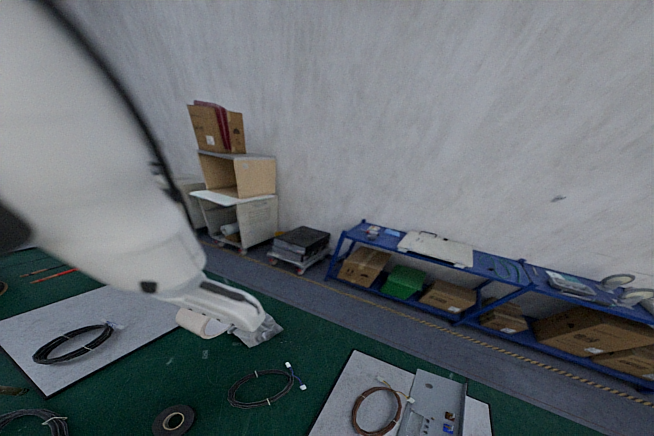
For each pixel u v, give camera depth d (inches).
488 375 57.70
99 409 17.16
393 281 68.89
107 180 3.09
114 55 72.89
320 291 79.86
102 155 2.87
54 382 18.08
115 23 64.90
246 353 22.92
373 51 45.58
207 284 6.61
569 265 59.12
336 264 98.24
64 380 18.30
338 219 82.30
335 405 19.22
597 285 55.24
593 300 47.09
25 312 23.50
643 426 50.90
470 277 75.59
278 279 83.05
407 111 50.29
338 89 52.94
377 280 83.05
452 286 70.34
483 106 44.46
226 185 80.63
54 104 2.29
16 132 2.25
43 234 3.35
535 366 62.20
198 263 6.12
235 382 19.25
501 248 63.73
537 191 50.61
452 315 70.56
